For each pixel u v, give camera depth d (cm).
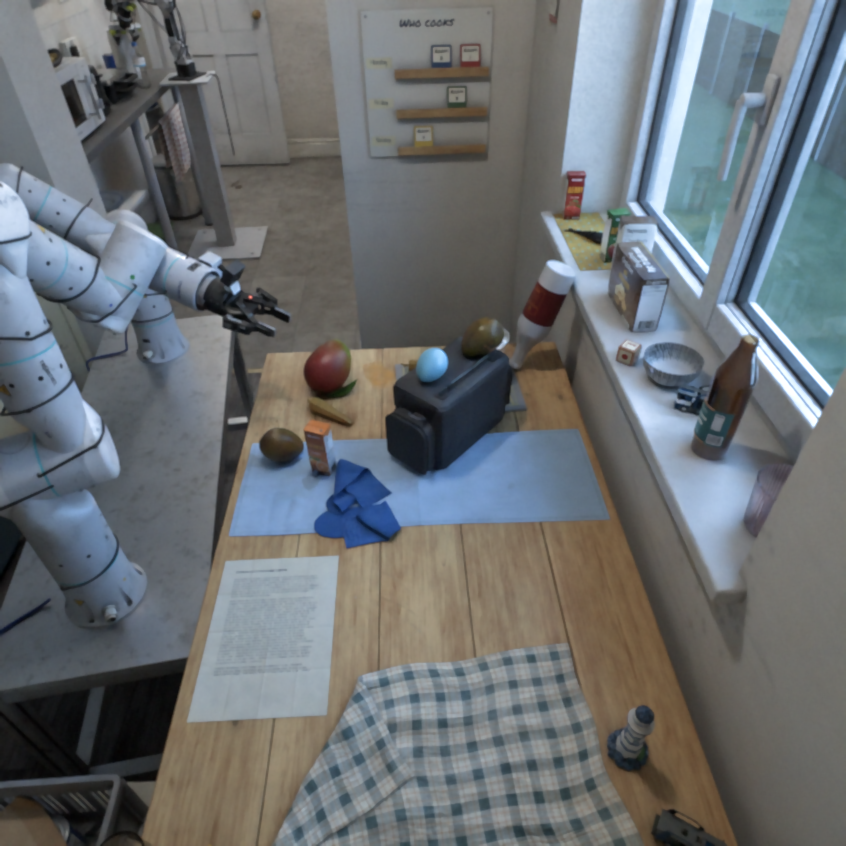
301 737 91.5
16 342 90.0
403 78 194.8
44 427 97.6
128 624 123.1
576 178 162.8
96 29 348.9
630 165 162.1
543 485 128.6
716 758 91.9
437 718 93.1
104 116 284.3
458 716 93.3
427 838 81.5
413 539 118.8
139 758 147.2
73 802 111.5
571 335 163.2
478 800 84.7
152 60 456.0
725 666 87.9
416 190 222.1
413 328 259.8
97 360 192.8
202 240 393.4
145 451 161.1
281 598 109.4
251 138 488.2
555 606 107.2
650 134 155.5
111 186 358.7
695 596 96.5
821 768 67.5
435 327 259.9
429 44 191.6
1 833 99.5
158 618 124.0
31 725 124.5
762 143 98.9
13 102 198.2
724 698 88.6
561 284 141.1
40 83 209.9
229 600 109.3
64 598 128.0
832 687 65.1
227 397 181.7
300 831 81.1
